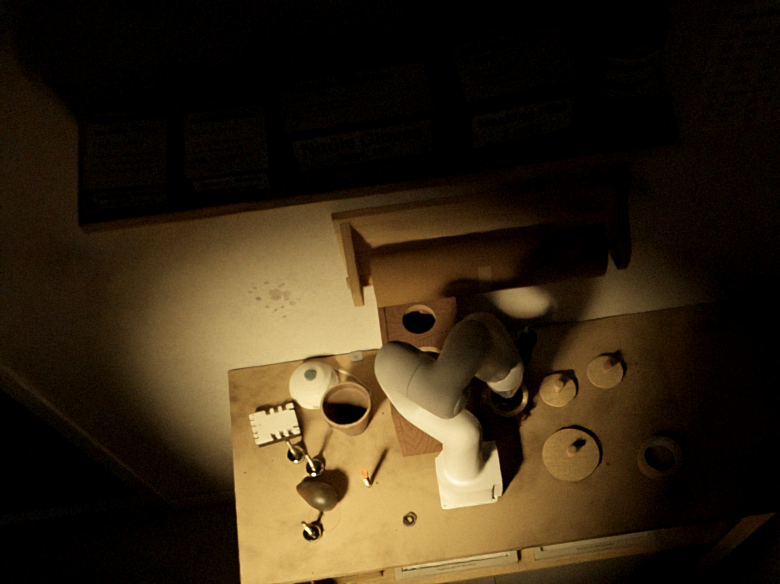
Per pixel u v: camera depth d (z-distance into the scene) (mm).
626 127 994
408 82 938
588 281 1544
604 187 1265
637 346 1654
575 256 1289
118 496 2400
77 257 1265
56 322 1420
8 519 2383
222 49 953
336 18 936
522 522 1544
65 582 2322
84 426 1808
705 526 2081
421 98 930
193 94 1007
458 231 1316
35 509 2393
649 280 1573
